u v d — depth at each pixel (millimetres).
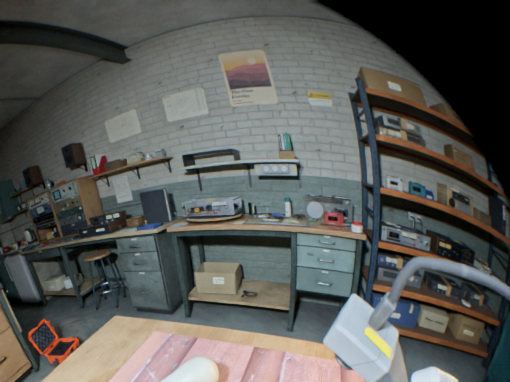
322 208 1545
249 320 2203
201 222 1919
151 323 845
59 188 2541
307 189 1652
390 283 1389
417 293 1216
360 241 1254
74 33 869
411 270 69
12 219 3694
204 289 2332
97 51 1135
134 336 803
